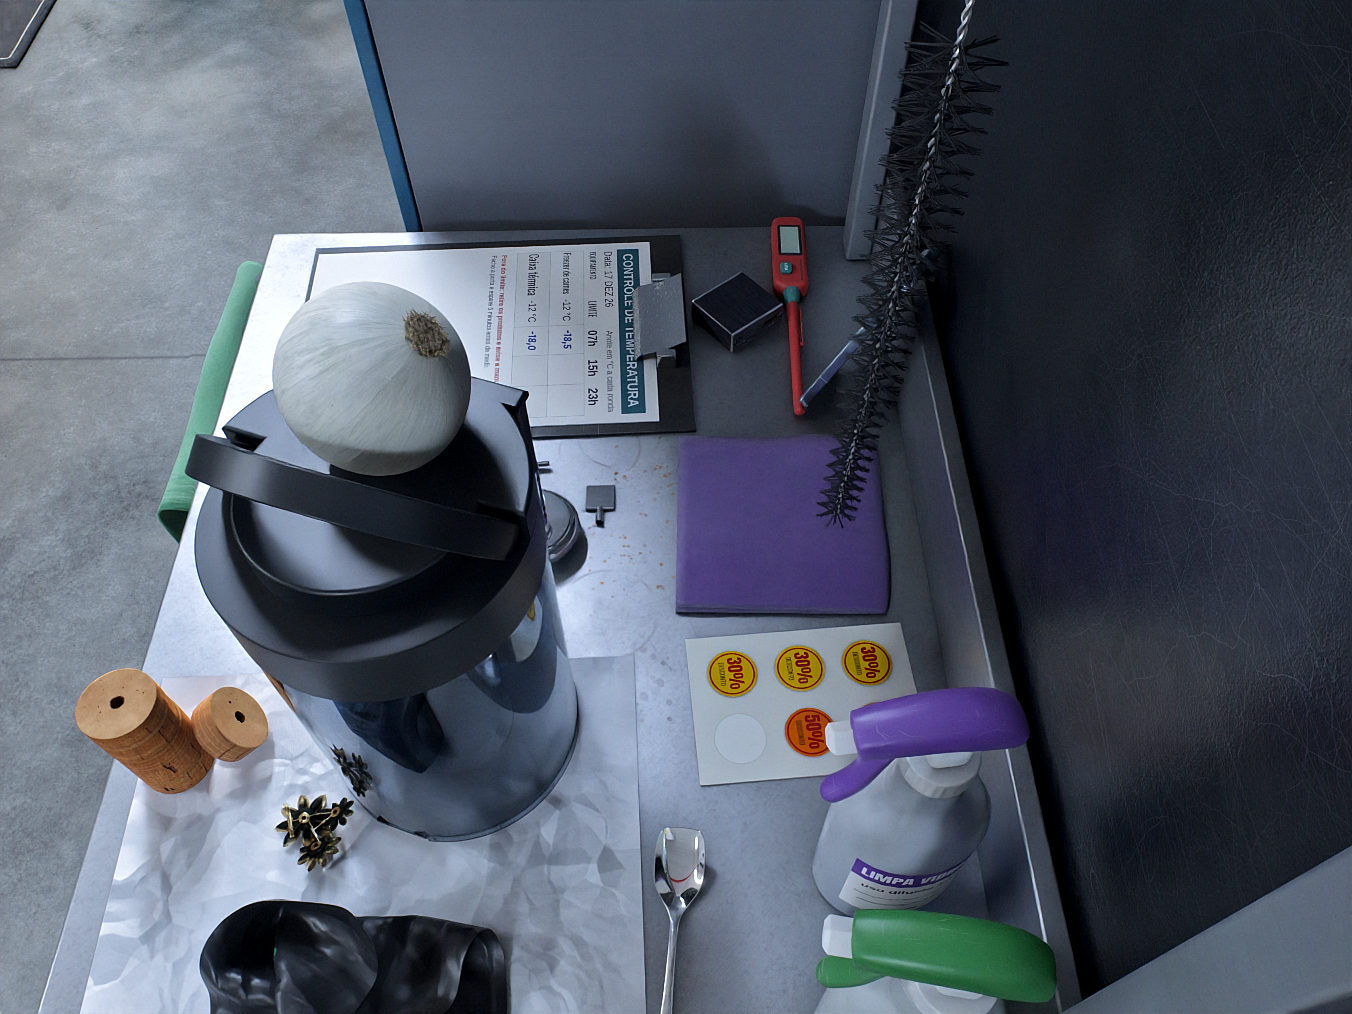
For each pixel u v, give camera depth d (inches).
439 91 34.83
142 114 94.11
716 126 36.10
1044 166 21.87
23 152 91.04
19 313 79.78
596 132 36.22
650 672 27.72
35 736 60.20
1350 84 12.11
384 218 85.88
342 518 15.84
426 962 23.03
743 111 35.63
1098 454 19.36
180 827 25.37
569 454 31.91
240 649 28.16
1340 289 12.34
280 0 104.85
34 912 54.63
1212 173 15.18
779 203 38.85
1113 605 18.80
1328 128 12.52
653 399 32.93
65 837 56.87
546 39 33.37
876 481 30.87
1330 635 12.63
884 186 19.41
